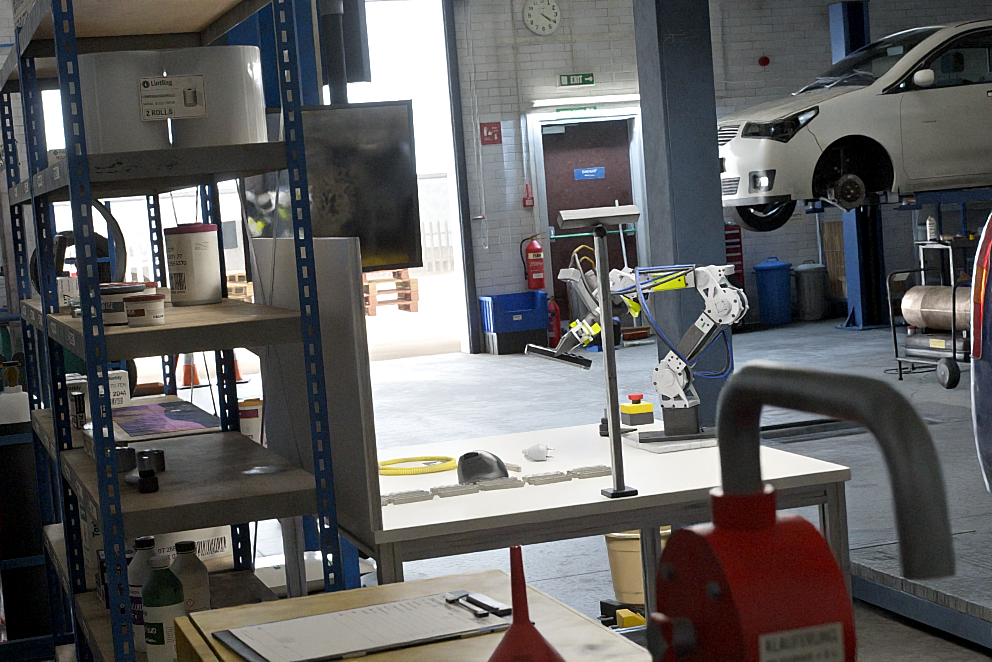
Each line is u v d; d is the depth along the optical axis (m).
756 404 1.006
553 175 16.916
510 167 16.588
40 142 4.410
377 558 3.570
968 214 18.102
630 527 3.696
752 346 15.084
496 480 3.940
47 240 4.427
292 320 3.513
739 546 1.010
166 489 3.675
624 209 3.681
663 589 1.080
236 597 4.295
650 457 4.193
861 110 13.390
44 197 4.420
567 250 16.997
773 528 1.028
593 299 4.338
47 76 5.463
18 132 15.226
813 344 14.838
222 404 4.580
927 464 0.843
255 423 6.708
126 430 4.777
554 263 16.963
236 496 3.511
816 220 17.541
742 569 0.996
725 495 1.027
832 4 15.831
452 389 13.562
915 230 17.109
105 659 3.783
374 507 3.523
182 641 2.333
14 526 5.830
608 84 16.843
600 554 7.031
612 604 5.744
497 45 16.490
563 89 16.709
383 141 6.388
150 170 3.415
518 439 4.680
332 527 3.557
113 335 3.409
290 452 4.295
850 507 7.593
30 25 3.947
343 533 3.865
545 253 16.718
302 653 2.120
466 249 16.392
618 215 3.667
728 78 17.217
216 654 2.192
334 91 6.801
